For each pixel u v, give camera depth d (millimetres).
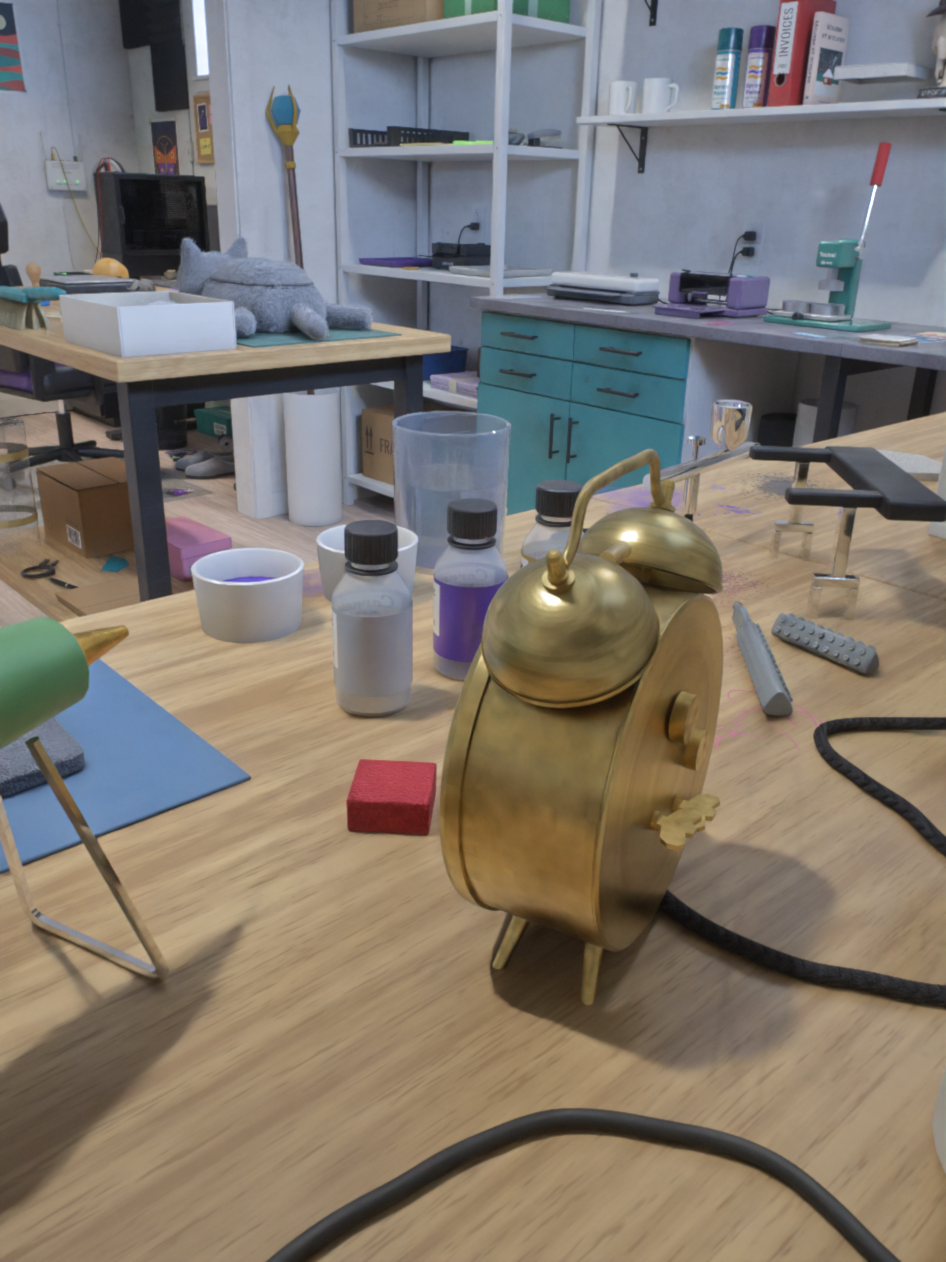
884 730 470
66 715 459
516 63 3399
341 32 3422
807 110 2503
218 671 510
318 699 484
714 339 2434
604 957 323
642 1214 241
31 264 2176
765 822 397
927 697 503
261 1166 250
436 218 3865
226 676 505
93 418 5433
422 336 1788
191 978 310
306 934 330
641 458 292
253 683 498
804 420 2522
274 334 1737
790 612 605
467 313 3863
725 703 491
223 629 541
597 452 2836
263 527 3735
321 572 603
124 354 1469
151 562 1607
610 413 2767
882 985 308
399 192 3825
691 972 318
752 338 2357
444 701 486
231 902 344
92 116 5270
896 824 398
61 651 269
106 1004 299
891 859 376
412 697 489
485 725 276
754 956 320
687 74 2942
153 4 4941
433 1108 268
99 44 5190
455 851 286
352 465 3991
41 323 1754
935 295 2575
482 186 3648
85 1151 253
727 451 700
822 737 449
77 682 273
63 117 5180
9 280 3693
